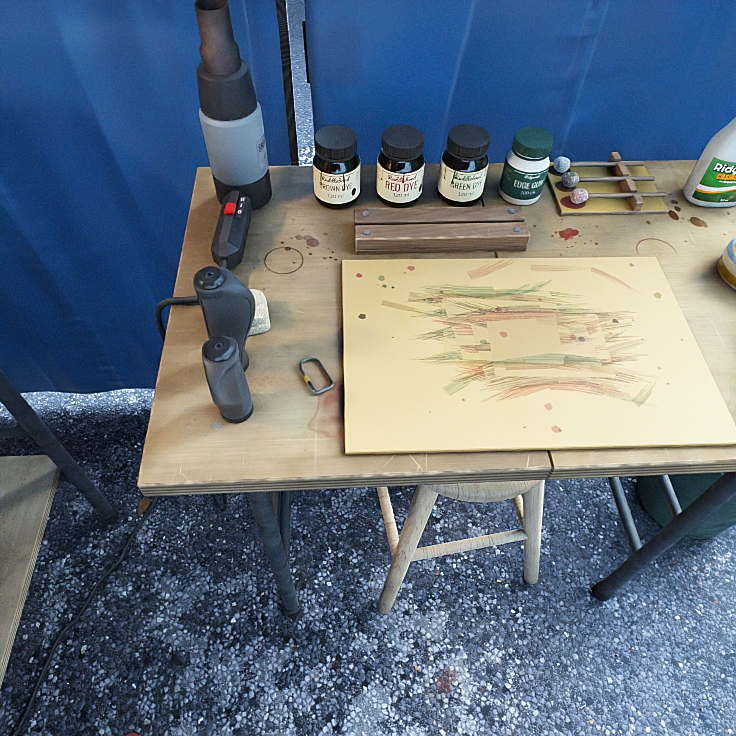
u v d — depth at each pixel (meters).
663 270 0.744
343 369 0.641
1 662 0.887
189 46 0.799
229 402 0.552
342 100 0.853
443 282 0.714
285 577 0.962
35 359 1.309
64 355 1.302
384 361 0.641
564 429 0.595
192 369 0.636
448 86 0.859
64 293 1.154
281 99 0.867
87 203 0.982
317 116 0.867
